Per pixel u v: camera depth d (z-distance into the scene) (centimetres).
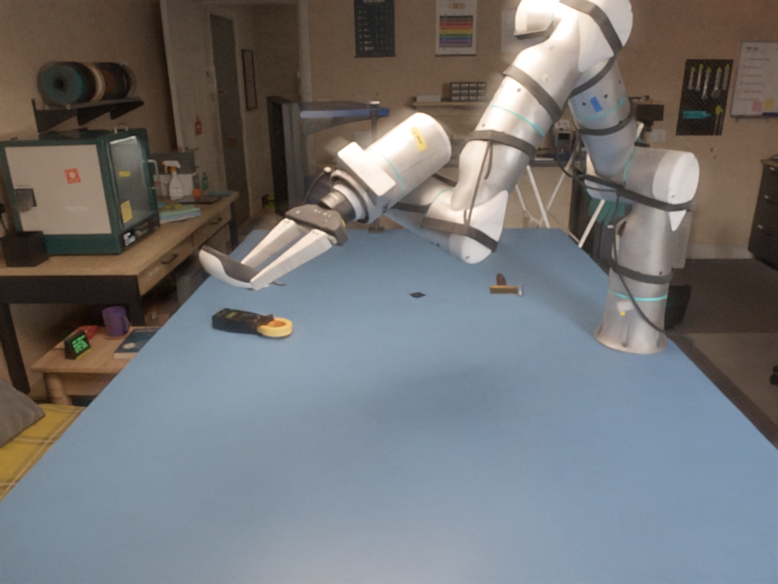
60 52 283.9
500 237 215.0
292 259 84.4
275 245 91.3
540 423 101.8
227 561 73.7
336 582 70.5
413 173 93.2
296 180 259.0
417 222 98.4
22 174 225.7
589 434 98.4
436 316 147.0
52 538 77.4
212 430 101.3
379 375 118.9
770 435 248.3
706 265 465.7
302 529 78.9
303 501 84.1
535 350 128.3
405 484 87.3
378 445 96.6
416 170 93.4
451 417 104.1
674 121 446.6
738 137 449.0
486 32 428.9
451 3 422.4
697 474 87.9
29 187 227.5
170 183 339.8
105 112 297.9
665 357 124.0
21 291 230.7
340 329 140.5
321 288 167.3
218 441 98.2
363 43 433.8
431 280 172.1
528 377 117.1
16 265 225.2
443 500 83.9
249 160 640.2
